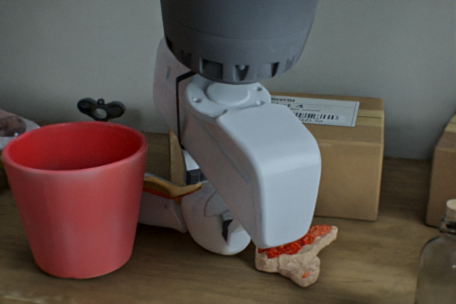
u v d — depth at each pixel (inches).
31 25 33.77
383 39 29.82
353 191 25.50
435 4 28.80
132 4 32.10
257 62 18.38
